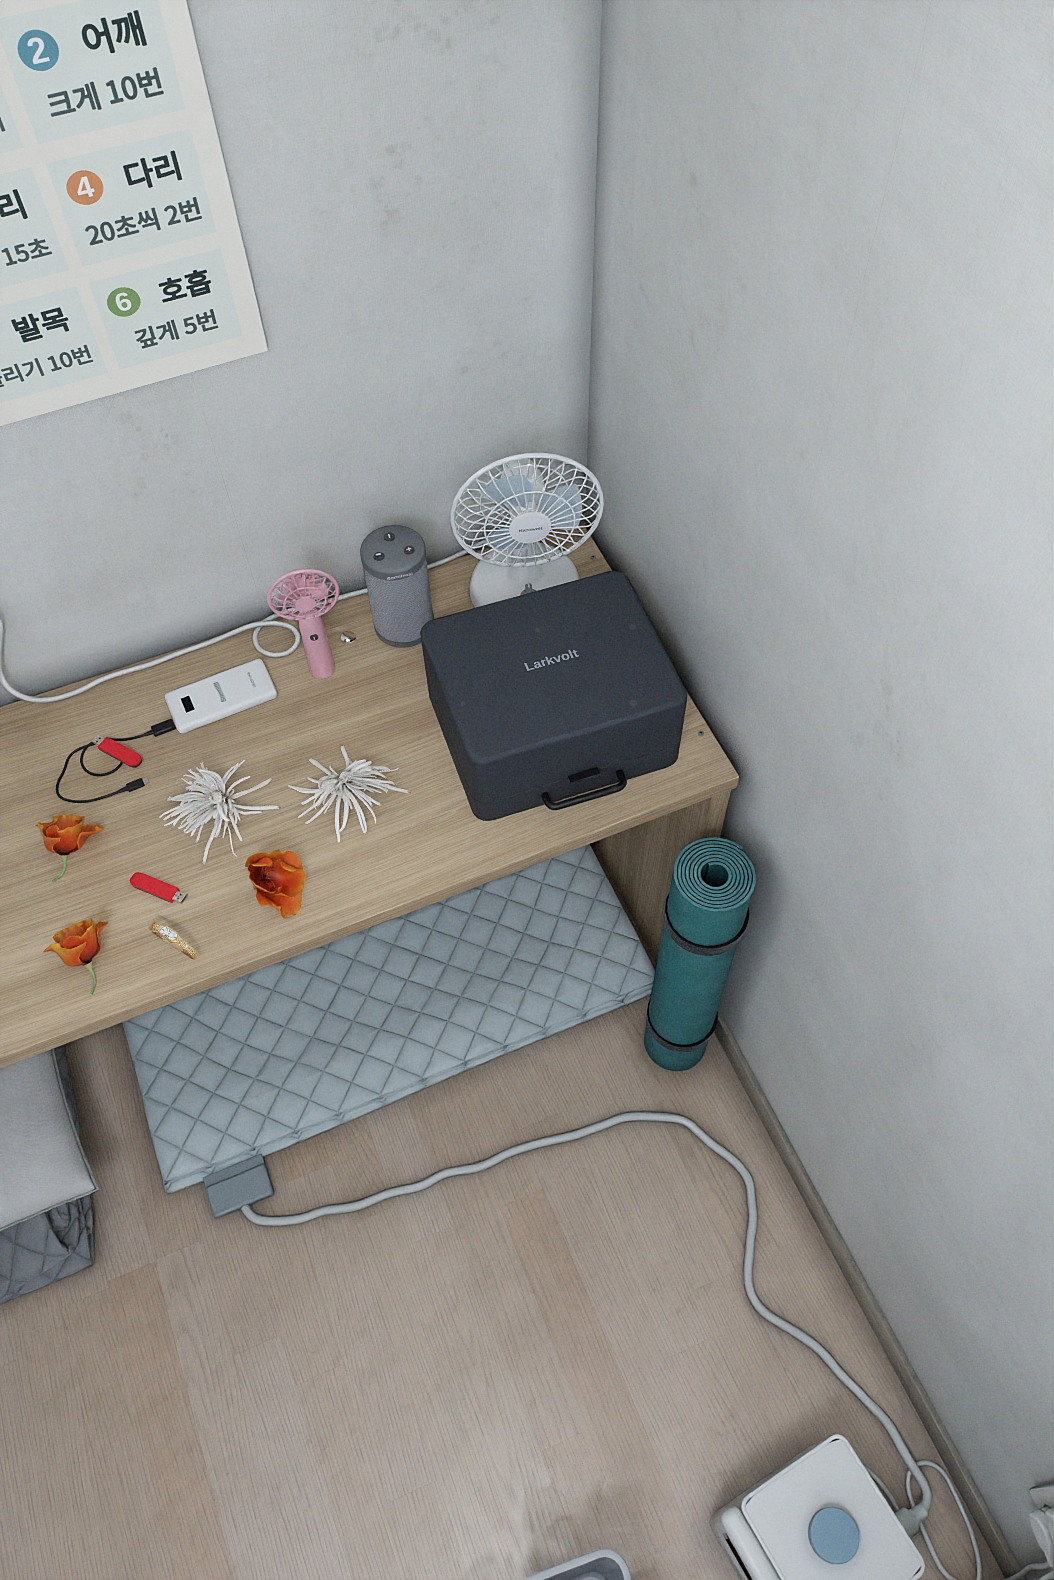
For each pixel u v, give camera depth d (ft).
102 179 3.874
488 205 4.510
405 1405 6.024
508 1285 6.310
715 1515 5.584
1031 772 3.307
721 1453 5.889
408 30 3.905
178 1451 5.936
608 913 7.203
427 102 4.114
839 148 3.153
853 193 3.163
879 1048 4.929
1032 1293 4.395
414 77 4.031
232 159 4.007
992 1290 4.711
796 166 3.359
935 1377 5.639
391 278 4.591
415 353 4.904
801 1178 6.412
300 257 4.377
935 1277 5.214
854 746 4.225
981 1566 5.611
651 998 6.461
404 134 4.170
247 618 5.713
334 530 5.490
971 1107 4.339
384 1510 5.790
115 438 4.664
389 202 4.345
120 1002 4.713
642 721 4.853
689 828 5.771
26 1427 6.003
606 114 4.334
